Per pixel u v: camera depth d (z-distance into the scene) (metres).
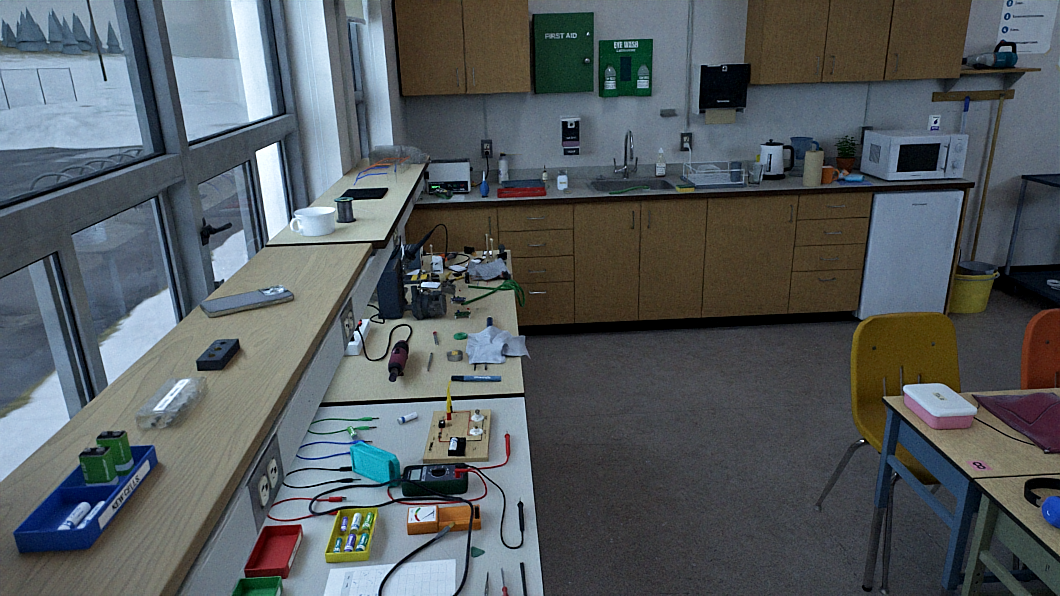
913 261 4.492
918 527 2.723
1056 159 4.945
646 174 4.816
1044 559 1.631
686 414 3.595
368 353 2.146
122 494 0.727
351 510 1.387
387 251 1.966
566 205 4.276
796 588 2.440
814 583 2.460
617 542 2.690
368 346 2.196
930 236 4.443
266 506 0.900
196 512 0.717
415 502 1.435
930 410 2.023
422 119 4.642
